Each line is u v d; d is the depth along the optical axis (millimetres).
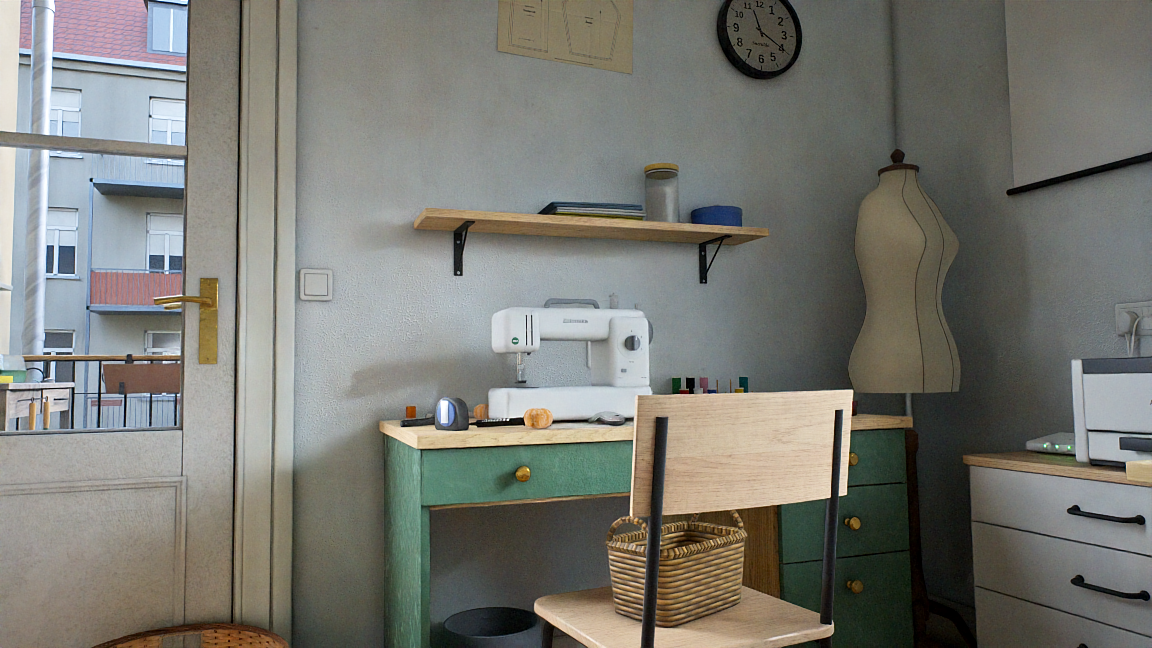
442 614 2081
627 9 2389
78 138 1868
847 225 2620
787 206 2543
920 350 2144
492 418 1887
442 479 1510
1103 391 1577
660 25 2426
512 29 2256
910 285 2191
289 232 1989
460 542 2110
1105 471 1546
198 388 1917
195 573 1888
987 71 2368
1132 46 1951
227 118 1980
